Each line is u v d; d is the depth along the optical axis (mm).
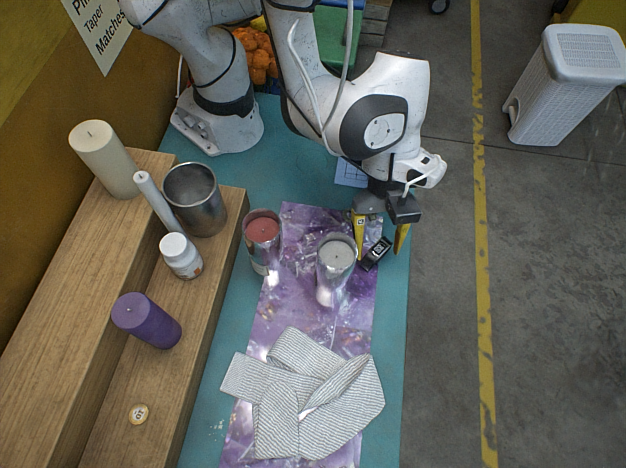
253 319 723
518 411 1387
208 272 688
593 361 1474
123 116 747
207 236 714
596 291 1601
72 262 604
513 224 1730
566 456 1330
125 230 632
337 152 534
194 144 901
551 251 1676
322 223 817
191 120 860
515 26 2344
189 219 651
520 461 1318
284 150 902
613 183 1848
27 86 522
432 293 1572
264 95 977
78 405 530
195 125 884
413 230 1699
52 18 545
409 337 1490
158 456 561
